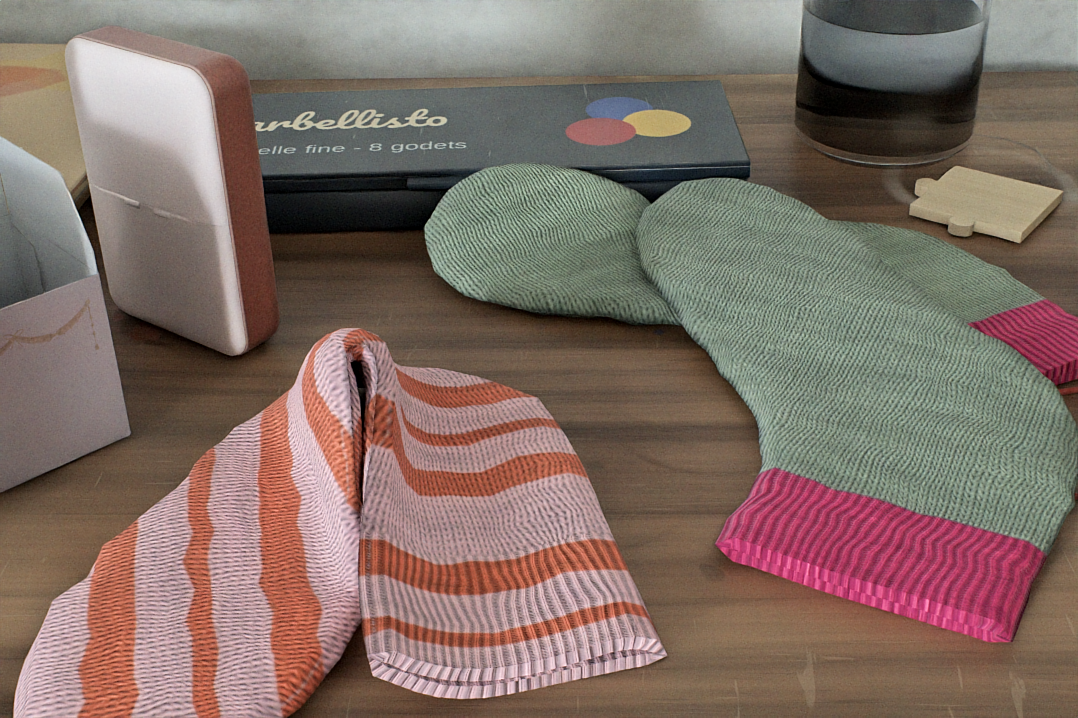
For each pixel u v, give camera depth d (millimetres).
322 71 661
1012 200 508
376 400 346
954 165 545
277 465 376
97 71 409
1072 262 478
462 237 475
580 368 428
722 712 309
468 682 312
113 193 430
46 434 383
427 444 379
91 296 377
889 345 410
